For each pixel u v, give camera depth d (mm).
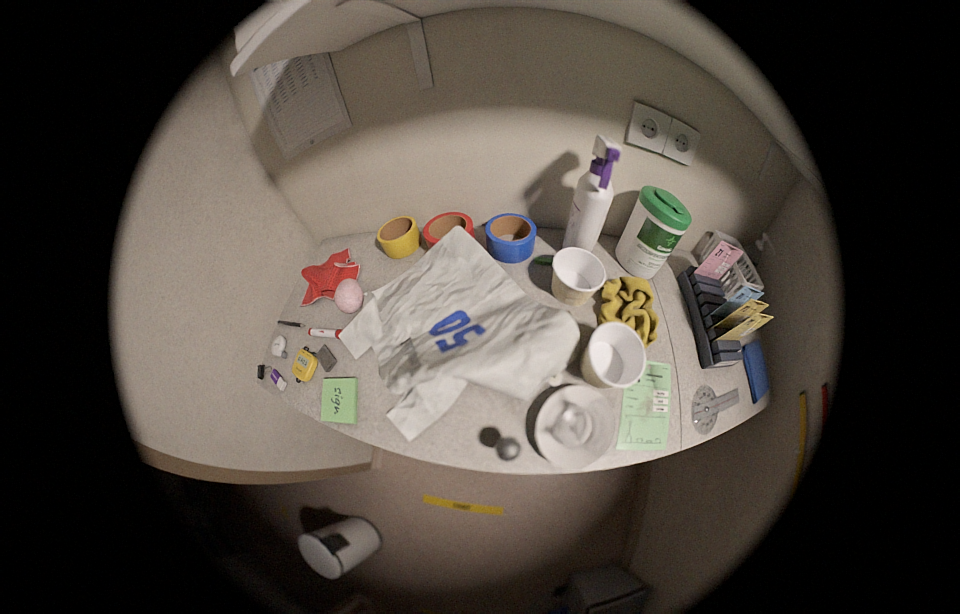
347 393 288
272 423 362
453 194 408
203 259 180
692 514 230
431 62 172
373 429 267
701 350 250
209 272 203
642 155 245
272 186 337
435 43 141
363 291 405
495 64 174
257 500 575
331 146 292
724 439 283
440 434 261
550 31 106
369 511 733
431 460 242
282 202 390
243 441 242
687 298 307
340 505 731
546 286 367
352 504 746
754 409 143
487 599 378
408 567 527
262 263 365
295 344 356
